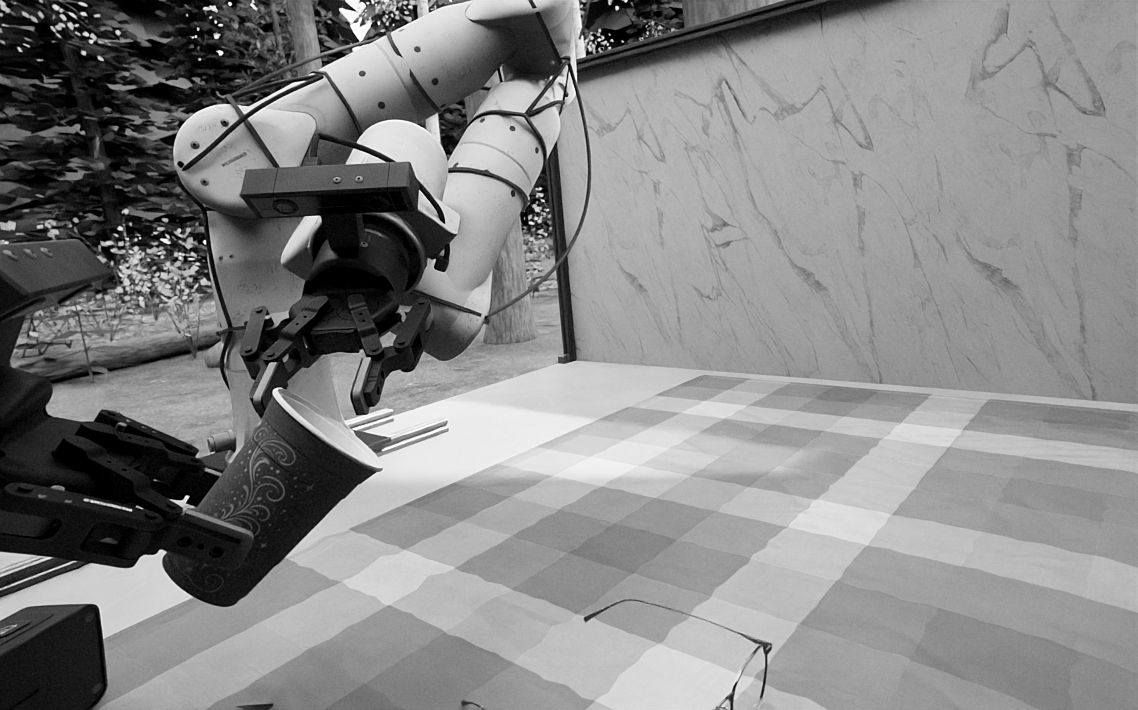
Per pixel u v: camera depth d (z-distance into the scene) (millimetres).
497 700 448
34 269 337
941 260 1028
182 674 512
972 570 554
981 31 953
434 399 4576
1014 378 997
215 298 880
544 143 865
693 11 2563
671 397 1137
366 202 532
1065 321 950
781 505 698
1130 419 869
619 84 1320
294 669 501
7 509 320
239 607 595
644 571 592
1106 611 501
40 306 365
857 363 1131
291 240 727
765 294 1208
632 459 864
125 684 512
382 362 499
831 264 1129
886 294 1084
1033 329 973
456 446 982
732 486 755
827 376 1165
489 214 805
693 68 1220
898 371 1093
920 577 549
